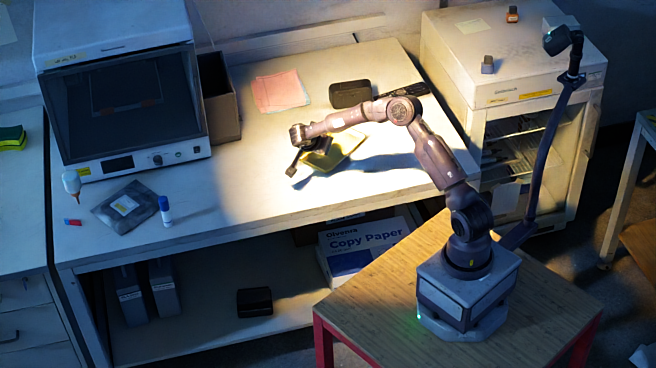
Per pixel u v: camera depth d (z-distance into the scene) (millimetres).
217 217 2225
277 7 2669
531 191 2005
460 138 2442
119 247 2152
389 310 2125
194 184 2325
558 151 2988
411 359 2010
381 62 2741
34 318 2266
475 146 2654
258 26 2697
